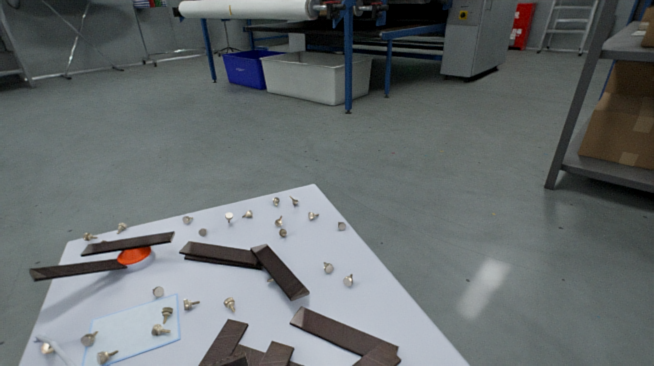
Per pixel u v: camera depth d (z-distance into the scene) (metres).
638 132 1.289
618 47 1.188
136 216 1.351
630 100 1.441
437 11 3.280
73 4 4.105
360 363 0.316
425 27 2.908
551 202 1.345
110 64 4.579
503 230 1.196
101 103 2.951
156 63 4.572
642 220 1.222
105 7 4.346
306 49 4.412
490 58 3.320
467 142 1.915
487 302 0.920
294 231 0.515
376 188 1.488
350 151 1.855
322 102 2.716
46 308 0.398
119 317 0.381
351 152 1.843
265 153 1.868
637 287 0.950
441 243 1.145
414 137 2.008
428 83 3.226
